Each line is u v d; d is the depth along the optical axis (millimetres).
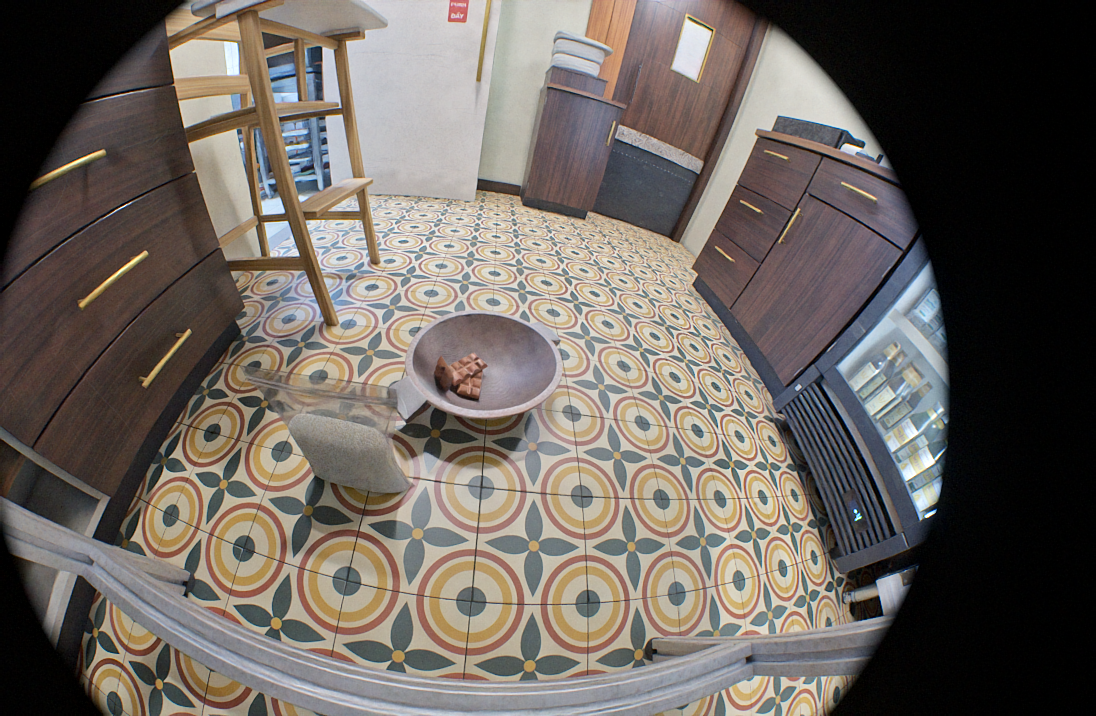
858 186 297
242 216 801
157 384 386
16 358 114
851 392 400
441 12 729
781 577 388
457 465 532
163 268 349
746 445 633
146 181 248
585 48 867
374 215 1338
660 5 638
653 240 1779
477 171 1448
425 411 600
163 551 328
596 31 886
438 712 156
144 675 184
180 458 445
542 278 1033
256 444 501
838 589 333
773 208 672
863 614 260
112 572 147
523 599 392
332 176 1482
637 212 1868
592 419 633
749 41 579
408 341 728
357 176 723
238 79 405
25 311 118
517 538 456
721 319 1105
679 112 1185
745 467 583
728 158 1246
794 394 602
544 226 1474
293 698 139
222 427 509
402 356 692
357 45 853
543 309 893
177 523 367
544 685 185
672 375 775
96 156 135
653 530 474
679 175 1544
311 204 534
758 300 821
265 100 300
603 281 1106
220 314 536
